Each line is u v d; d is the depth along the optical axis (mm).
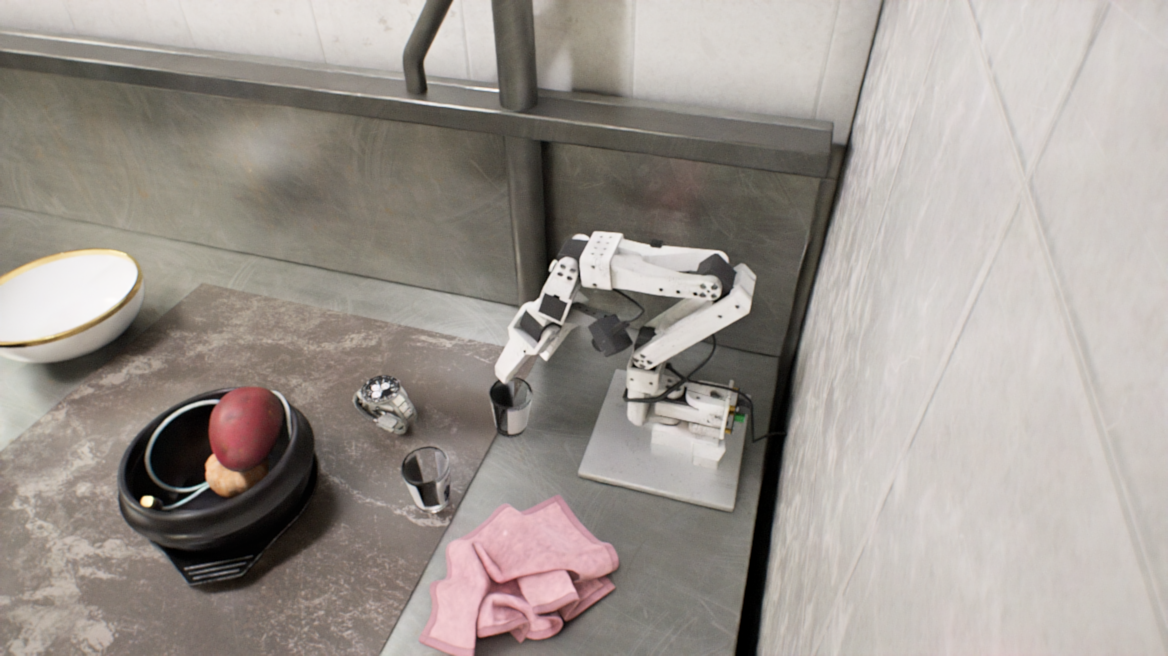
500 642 633
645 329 730
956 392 196
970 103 245
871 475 289
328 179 955
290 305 1002
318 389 875
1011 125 194
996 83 217
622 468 766
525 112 746
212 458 718
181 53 897
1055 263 145
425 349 929
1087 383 122
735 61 734
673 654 623
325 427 827
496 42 713
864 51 691
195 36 924
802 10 684
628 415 775
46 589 675
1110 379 114
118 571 688
